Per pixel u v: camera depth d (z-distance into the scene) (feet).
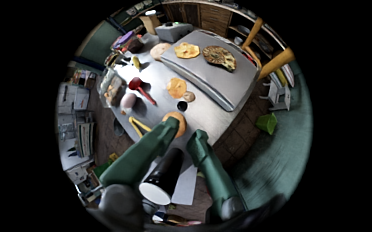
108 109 4.600
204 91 0.814
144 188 0.358
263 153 2.162
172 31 0.596
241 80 0.560
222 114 0.862
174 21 2.510
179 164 0.702
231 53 0.537
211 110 0.879
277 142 1.625
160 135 0.223
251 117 3.165
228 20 0.998
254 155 2.640
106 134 4.881
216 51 0.521
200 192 3.918
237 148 3.406
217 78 0.600
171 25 0.541
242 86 0.565
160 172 0.486
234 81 0.575
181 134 0.902
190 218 4.443
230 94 0.594
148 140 0.180
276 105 2.053
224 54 0.514
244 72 0.542
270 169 1.320
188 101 0.860
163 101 0.958
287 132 1.196
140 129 1.042
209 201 3.892
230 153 3.486
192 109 0.912
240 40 2.125
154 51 0.770
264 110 2.951
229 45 0.544
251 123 3.186
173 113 0.889
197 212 4.190
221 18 1.082
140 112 1.022
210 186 0.173
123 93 1.059
